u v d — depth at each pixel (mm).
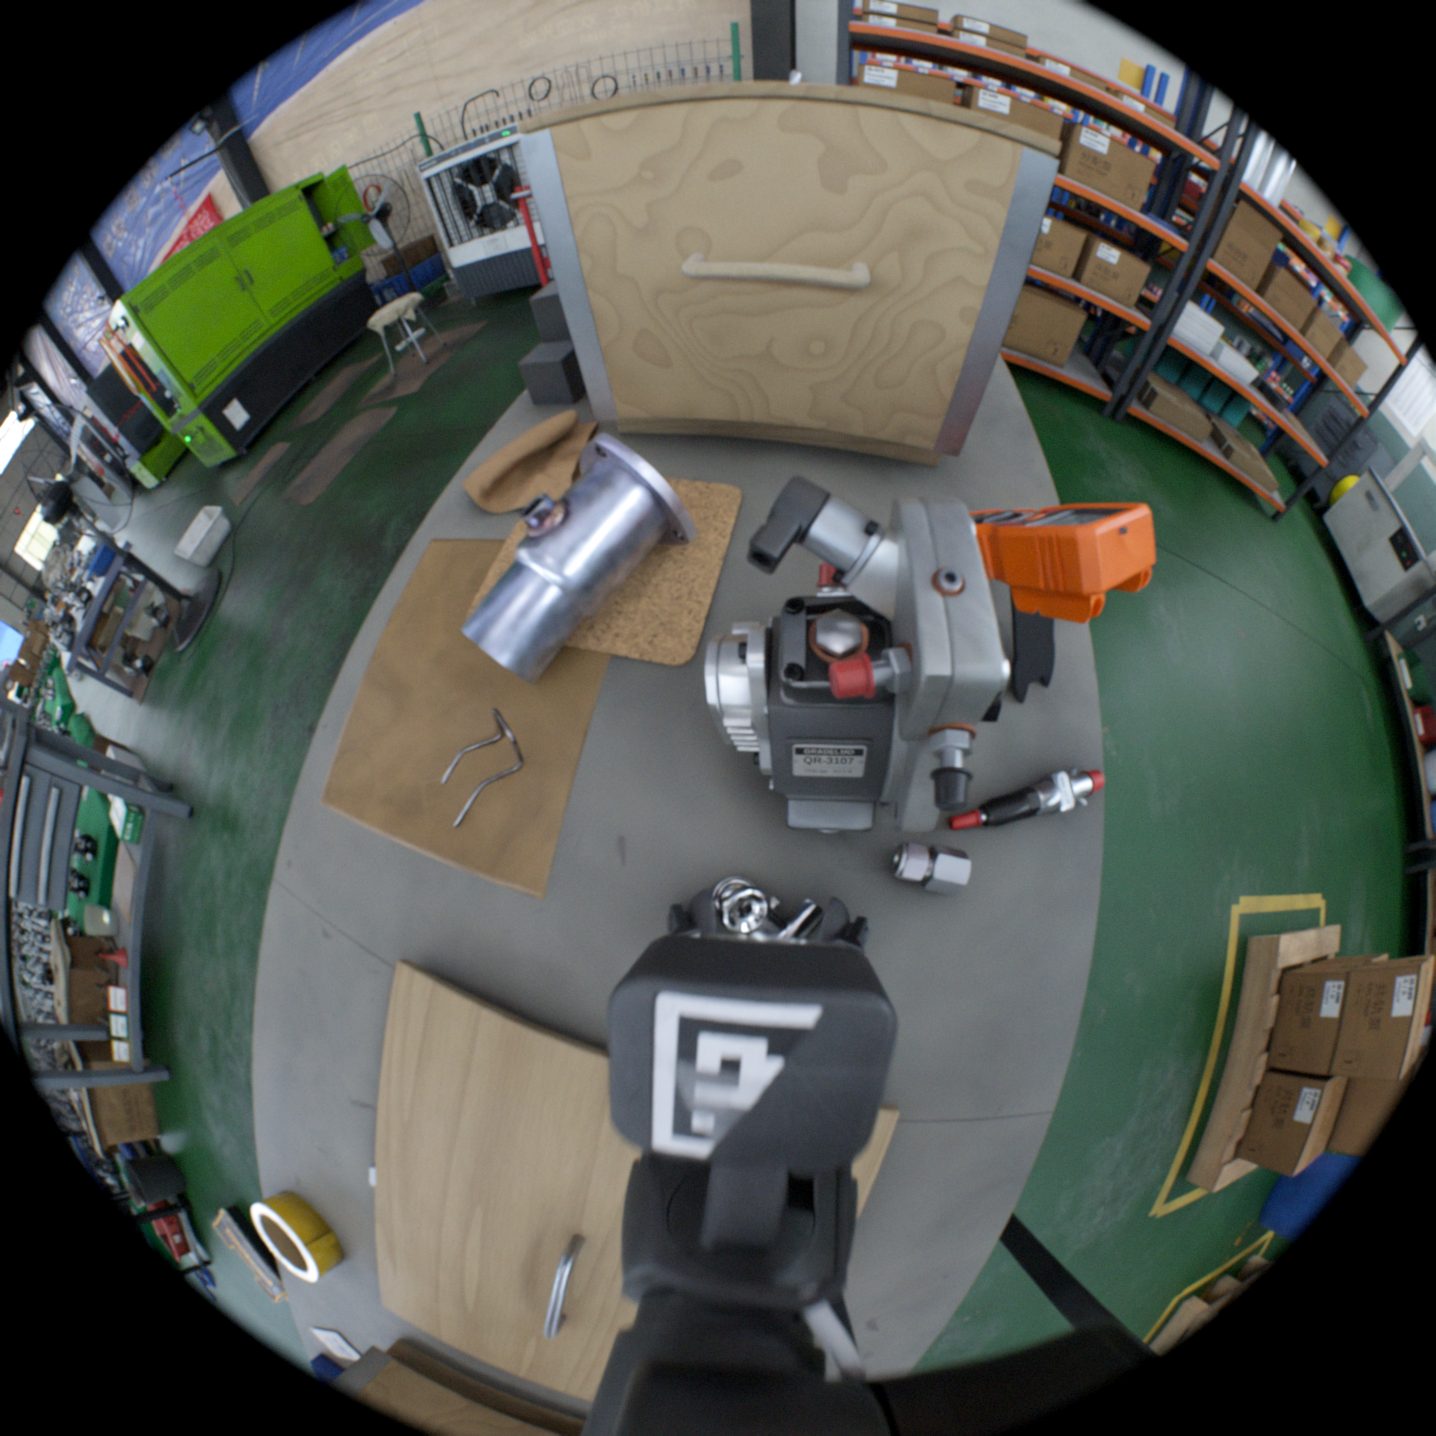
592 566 299
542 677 346
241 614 1232
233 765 975
